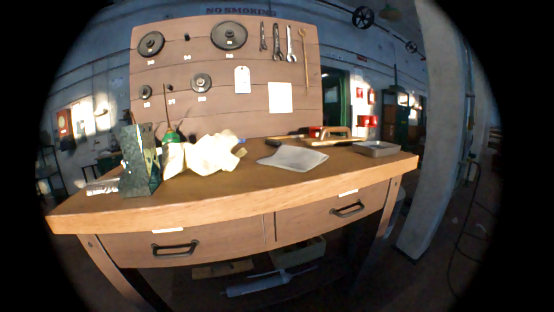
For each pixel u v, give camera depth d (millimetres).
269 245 385
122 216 208
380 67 3486
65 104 1463
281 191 289
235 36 673
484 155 3249
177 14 1849
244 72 751
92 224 186
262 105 853
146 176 250
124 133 216
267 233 371
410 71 3952
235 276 760
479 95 1227
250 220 341
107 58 1640
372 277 811
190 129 771
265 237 373
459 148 536
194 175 363
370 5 2375
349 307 650
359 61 3237
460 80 424
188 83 699
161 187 299
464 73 411
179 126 748
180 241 303
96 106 1837
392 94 3776
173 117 724
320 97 942
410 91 4172
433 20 404
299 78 867
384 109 3766
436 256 765
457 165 589
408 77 3979
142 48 535
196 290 646
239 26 659
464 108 471
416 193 842
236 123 839
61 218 152
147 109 664
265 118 879
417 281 652
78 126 1752
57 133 1529
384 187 472
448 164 602
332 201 402
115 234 247
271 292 661
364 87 3489
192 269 762
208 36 649
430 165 725
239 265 818
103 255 238
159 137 727
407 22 2529
